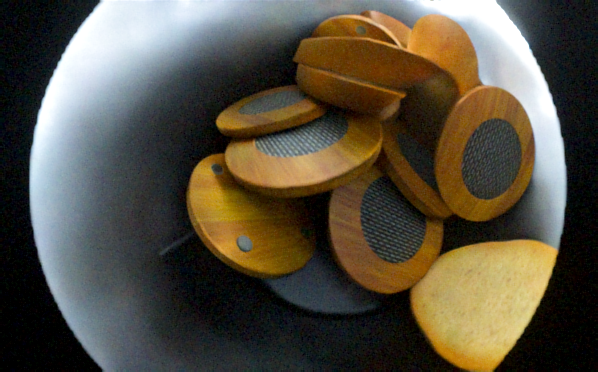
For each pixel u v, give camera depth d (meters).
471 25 0.056
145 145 0.078
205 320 0.052
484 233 0.088
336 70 0.083
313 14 0.132
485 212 0.080
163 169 0.094
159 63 0.076
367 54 0.060
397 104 0.121
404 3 0.094
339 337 0.083
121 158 0.057
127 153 0.062
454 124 0.072
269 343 0.061
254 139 0.113
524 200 0.050
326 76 0.078
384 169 0.117
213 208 0.090
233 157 0.102
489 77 0.074
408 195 0.097
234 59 0.137
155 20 0.053
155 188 0.082
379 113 0.119
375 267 0.093
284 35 0.146
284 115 0.106
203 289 0.072
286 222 0.125
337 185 0.079
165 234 0.074
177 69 0.094
